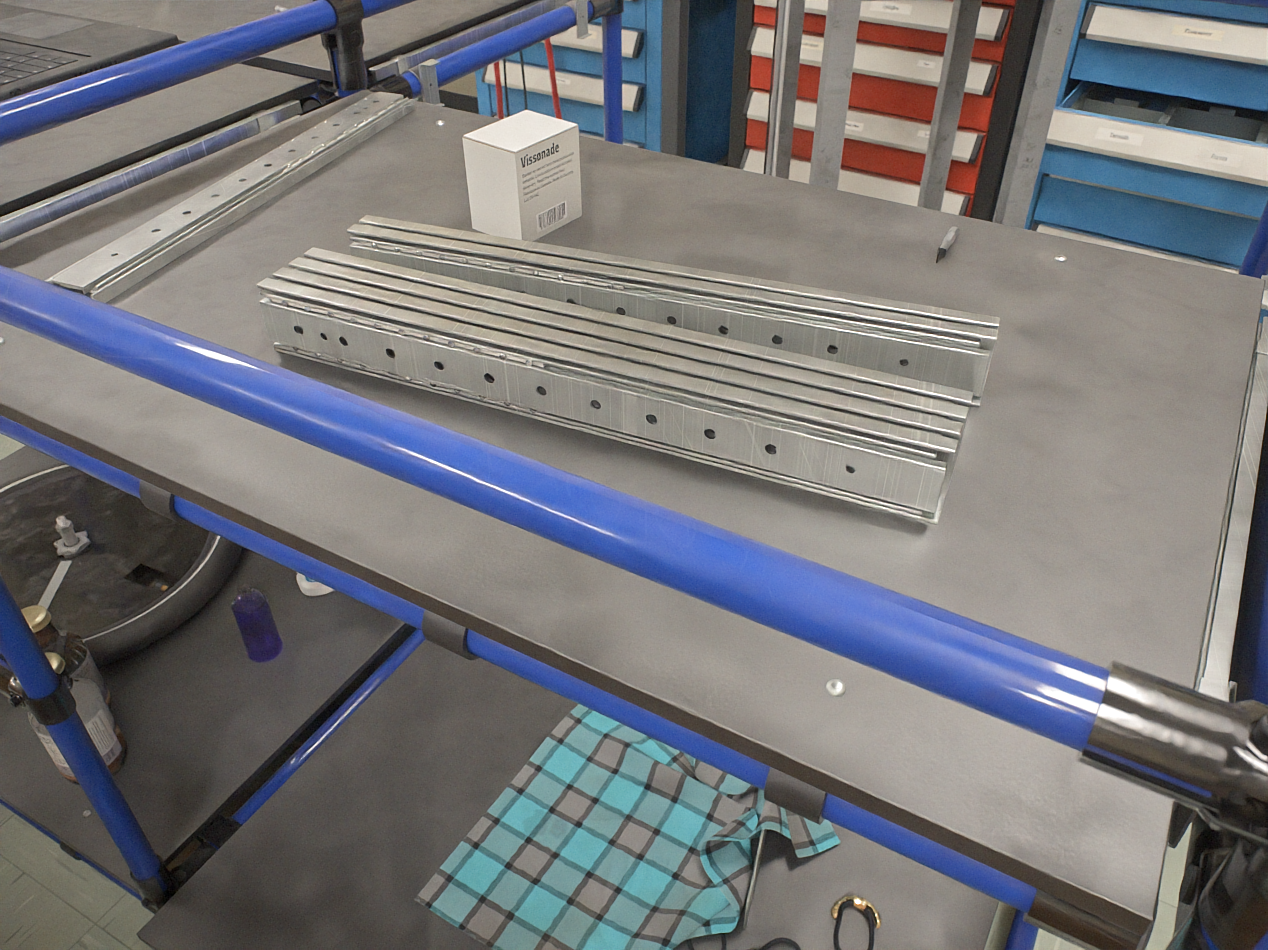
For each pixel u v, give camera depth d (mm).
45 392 579
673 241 729
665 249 719
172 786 1234
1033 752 386
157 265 694
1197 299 661
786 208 772
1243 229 1896
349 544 478
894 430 473
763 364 517
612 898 1120
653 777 1225
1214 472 519
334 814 1204
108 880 1303
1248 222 1885
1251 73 1759
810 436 484
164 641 1417
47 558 1497
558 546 477
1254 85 1766
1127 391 577
